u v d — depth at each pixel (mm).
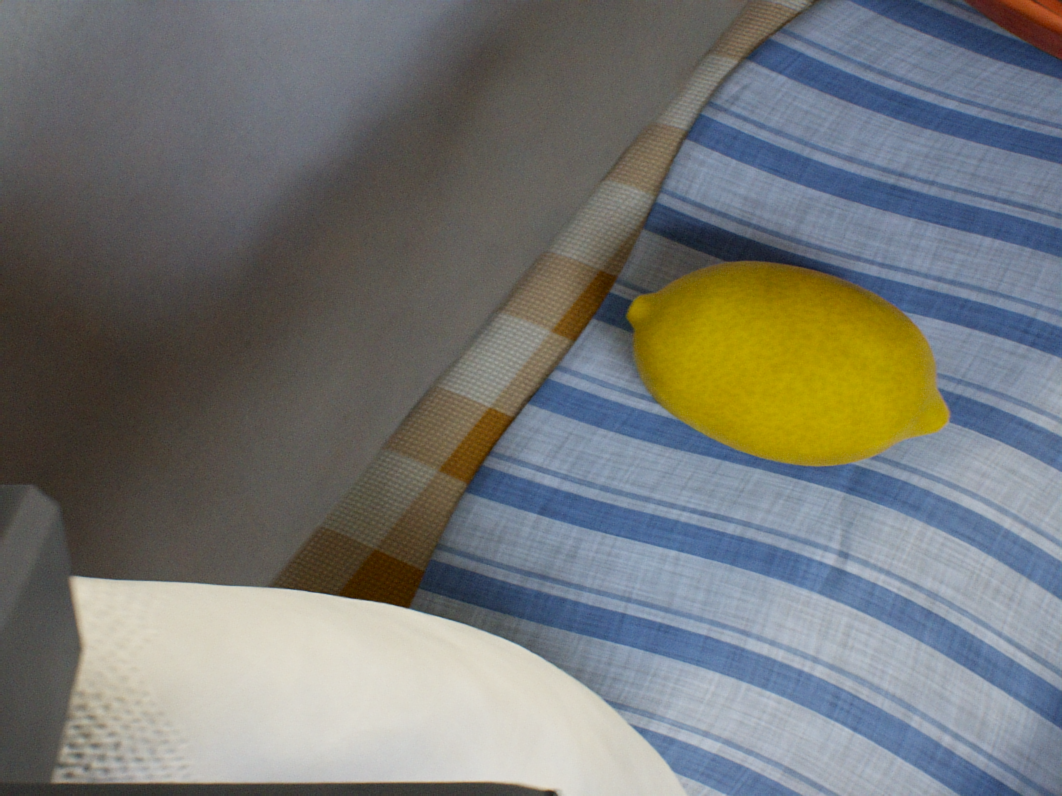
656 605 570
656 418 586
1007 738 555
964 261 597
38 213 615
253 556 1006
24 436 703
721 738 559
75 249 650
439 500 583
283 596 293
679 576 573
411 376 1045
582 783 354
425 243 936
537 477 582
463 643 343
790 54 618
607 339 593
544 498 580
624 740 403
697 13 1076
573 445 584
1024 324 590
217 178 707
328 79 734
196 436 842
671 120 617
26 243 620
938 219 601
